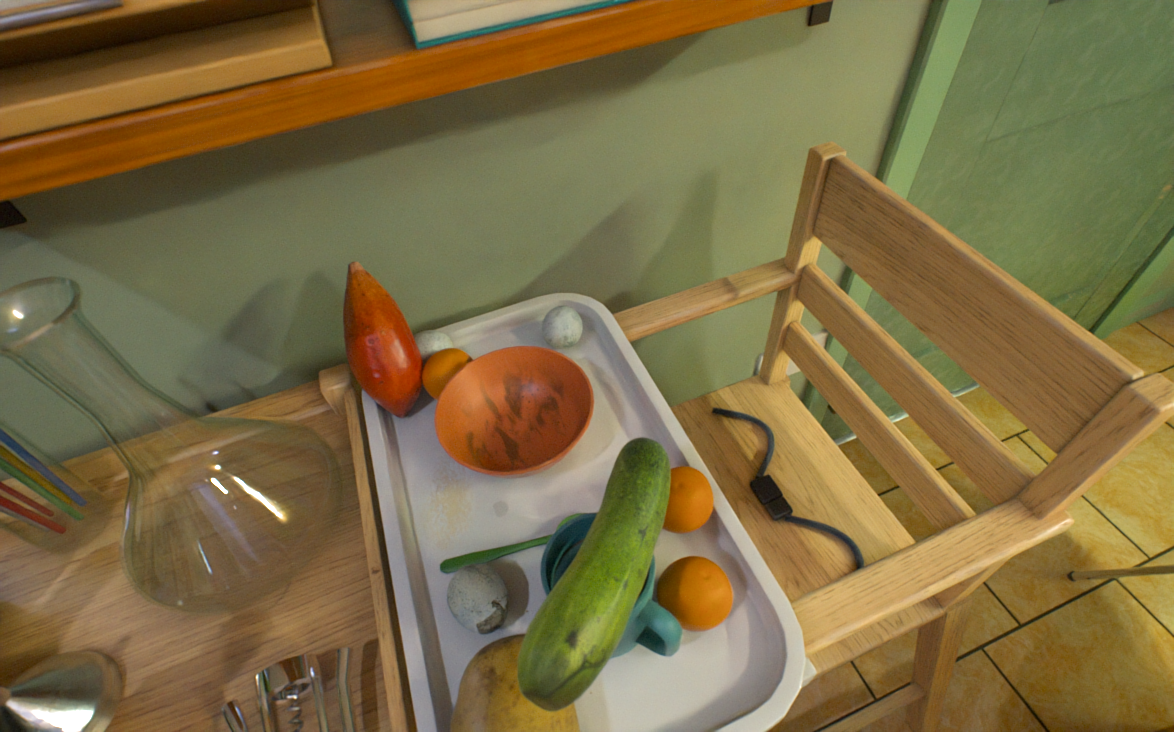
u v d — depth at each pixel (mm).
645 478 354
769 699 369
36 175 251
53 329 539
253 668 437
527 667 288
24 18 228
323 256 588
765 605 418
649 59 572
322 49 262
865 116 726
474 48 280
